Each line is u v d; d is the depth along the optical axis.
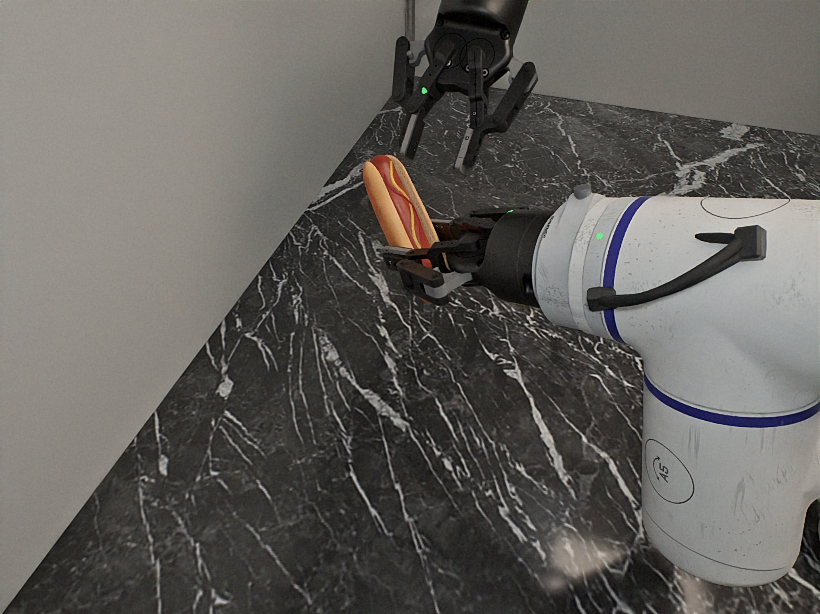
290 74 0.827
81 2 0.461
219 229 0.738
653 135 1.201
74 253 0.513
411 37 1.310
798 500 0.318
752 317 0.267
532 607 0.539
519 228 0.383
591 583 0.555
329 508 0.606
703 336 0.288
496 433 0.675
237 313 0.810
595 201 0.347
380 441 0.665
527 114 1.261
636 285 0.306
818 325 0.248
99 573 0.555
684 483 0.331
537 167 1.103
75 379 0.550
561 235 0.346
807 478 0.315
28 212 0.458
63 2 0.445
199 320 0.741
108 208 0.541
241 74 0.706
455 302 0.832
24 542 0.535
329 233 0.945
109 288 0.567
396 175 0.486
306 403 0.701
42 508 0.547
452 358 0.756
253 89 0.740
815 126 1.200
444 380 0.730
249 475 0.632
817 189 1.062
